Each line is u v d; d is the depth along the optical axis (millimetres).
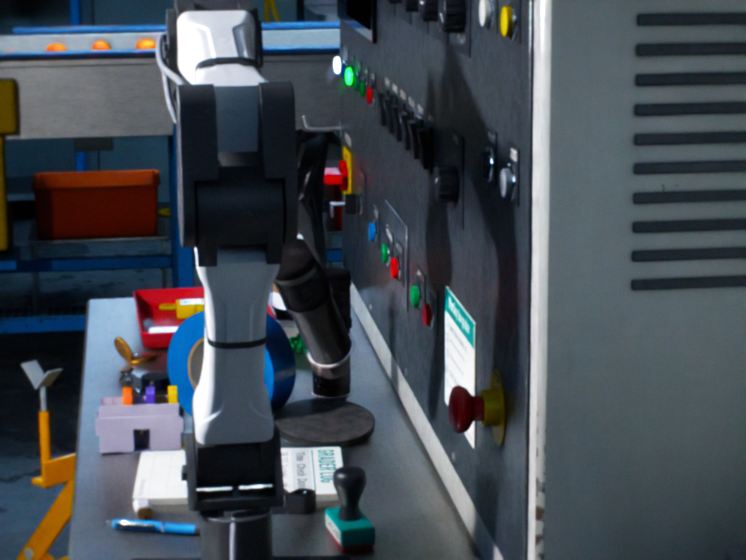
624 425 1426
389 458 1970
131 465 1951
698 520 1451
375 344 2375
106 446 1986
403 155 2051
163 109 5227
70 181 6345
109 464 1955
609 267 1398
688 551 1456
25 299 6609
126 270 7067
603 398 1419
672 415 1430
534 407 1428
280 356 2033
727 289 1414
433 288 1868
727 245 1407
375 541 1730
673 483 1442
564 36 1356
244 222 1440
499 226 1525
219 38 1550
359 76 2400
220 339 1514
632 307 1407
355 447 2007
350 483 1706
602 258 1395
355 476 1708
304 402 2087
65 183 6344
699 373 1425
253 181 1443
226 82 1461
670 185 1391
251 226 1442
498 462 1564
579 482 1431
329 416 2056
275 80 5252
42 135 5196
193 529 1744
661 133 1380
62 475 3192
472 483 1691
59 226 6083
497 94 1514
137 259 6062
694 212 1398
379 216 2263
